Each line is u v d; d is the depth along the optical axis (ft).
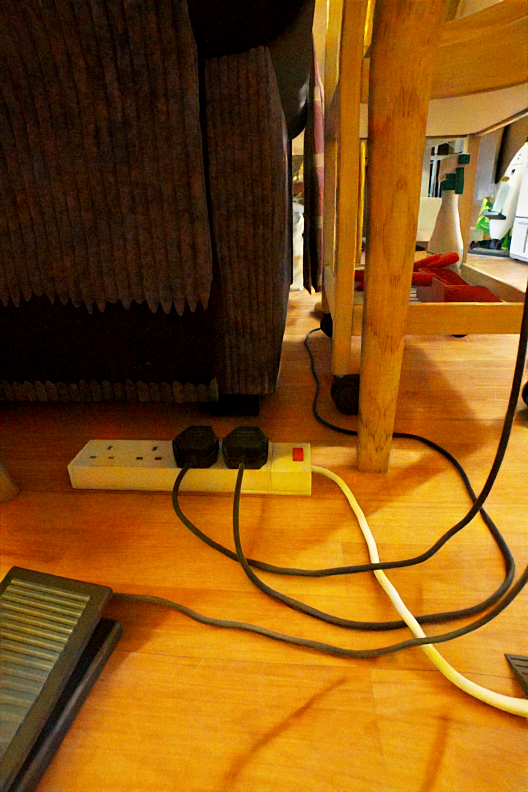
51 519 1.526
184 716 0.903
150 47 1.455
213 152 1.650
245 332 1.938
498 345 3.023
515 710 0.882
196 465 1.582
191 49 1.468
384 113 1.197
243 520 1.480
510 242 7.473
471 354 2.877
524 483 1.586
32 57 1.516
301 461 1.604
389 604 1.146
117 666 1.013
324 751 0.834
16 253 1.806
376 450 1.661
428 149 9.151
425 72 1.149
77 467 1.643
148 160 1.606
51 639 0.925
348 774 0.805
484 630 1.052
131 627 1.115
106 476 1.646
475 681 0.942
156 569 1.298
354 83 1.605
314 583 1.225
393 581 1.216
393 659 1.000
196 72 1.511
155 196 1.658
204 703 0.927
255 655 1.031
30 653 0.903
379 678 0.960
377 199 1.297
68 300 1.873
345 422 2.089
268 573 1.266
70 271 1.812
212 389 1.982
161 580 1.258
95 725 0.895
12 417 2.302
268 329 1.926
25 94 1.553
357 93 1.617
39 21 1.481
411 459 1.775
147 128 1.564
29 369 2.012
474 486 1.590
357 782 0.797
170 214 1.682
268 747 0.844
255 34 1.471
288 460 1.613
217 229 1.764
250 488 1.598
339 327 2.000
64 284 1.845
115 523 1.495
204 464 1.577
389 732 0.859
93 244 1.759
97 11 1.444
